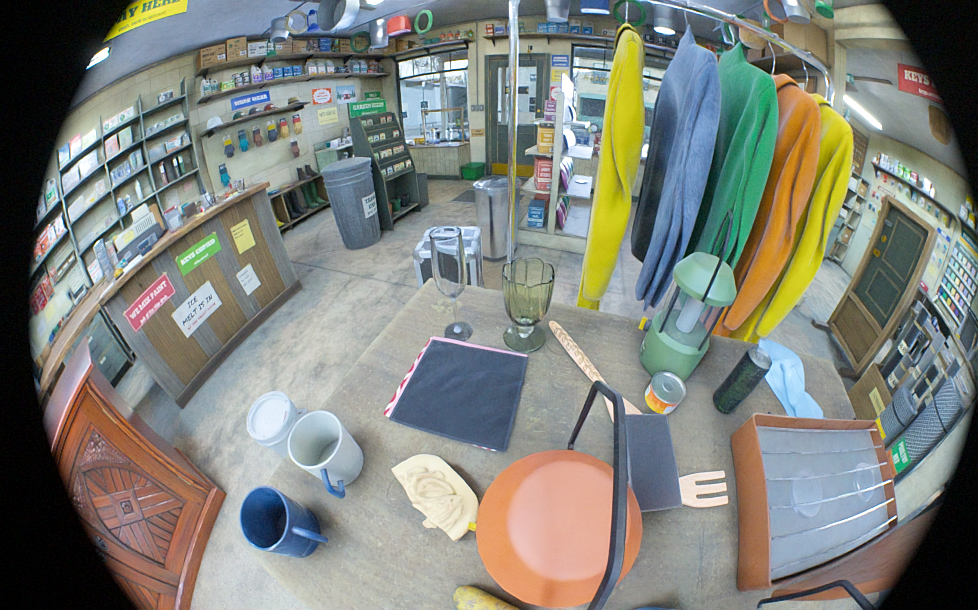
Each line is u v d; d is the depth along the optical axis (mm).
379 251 2490
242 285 1455
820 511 165
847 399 335
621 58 382
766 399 395
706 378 454
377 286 2036
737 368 355
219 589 316
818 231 372
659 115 651
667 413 402
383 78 4056
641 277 695
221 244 1230
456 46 3468
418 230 2846
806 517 169
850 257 2564
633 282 2108
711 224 547
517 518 126
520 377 469
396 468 310
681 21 2022
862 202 2071
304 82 2669
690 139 401
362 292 1975
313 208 3464
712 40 2225
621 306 1869
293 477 298
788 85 299
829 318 1563
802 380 380
